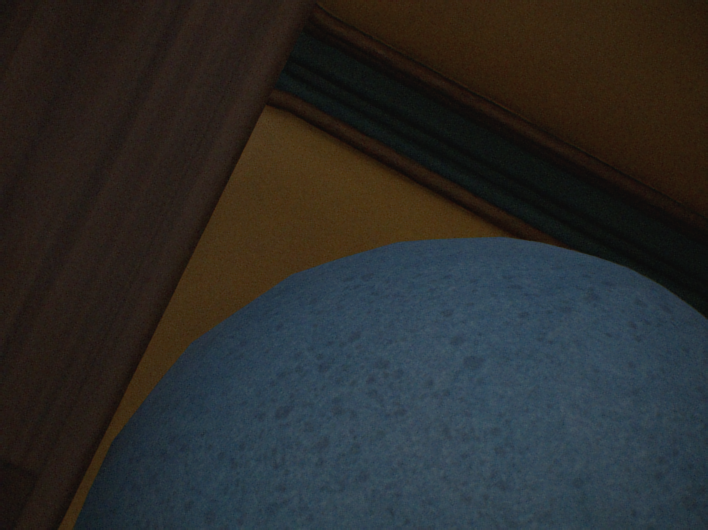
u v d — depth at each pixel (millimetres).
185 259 373
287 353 139
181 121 368
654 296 142
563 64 698
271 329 143
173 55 366
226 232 672
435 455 129
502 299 137
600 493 127
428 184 704
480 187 745
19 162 361
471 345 133
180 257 373
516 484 127
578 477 128
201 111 369
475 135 741
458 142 740
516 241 149
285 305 146
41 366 368
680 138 718
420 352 134
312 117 686
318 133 690
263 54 371
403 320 137
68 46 360
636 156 722
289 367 138
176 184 370
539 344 133
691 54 710
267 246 676
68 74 361
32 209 363
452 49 692
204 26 367
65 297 367
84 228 366
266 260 676
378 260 147
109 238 368
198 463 138
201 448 139
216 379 143
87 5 360
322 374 136
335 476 131
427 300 138
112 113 364
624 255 769
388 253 148
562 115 710
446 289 139
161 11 364
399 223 691
